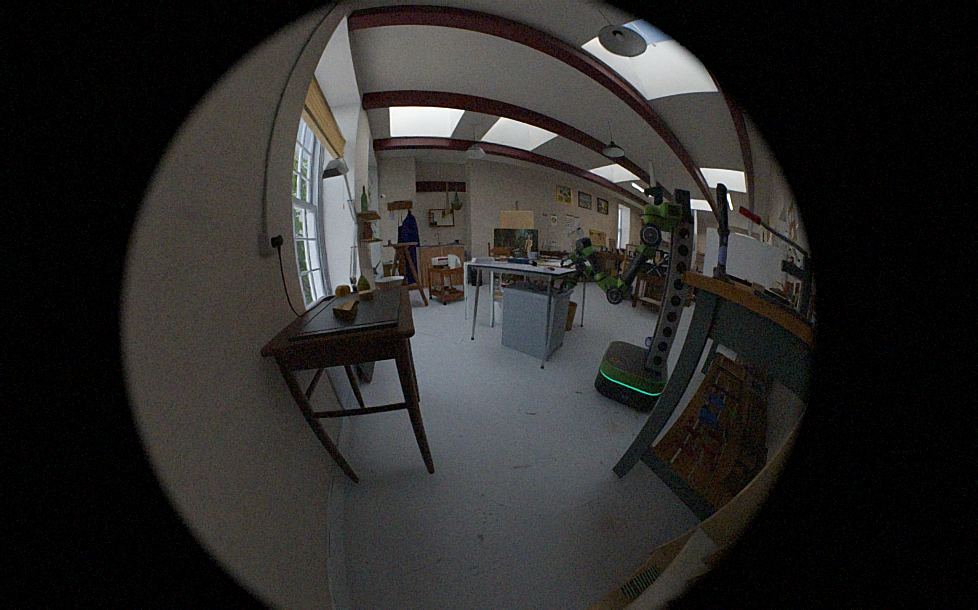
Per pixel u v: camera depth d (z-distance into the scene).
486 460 0.824
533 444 0.888
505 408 1.147
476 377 1.448
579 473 0.688
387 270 3.275
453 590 0.272
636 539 0.299
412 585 0.276
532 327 1.608
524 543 0.439
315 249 1.562
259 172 0.298
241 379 0.291
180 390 0.093
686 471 0.326
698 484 0.248
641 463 0.628
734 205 1.424
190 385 0.123
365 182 2.079
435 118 2.369
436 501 0.628
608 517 0.448
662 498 0.408
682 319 2.349
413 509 0.585
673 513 0.307
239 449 0.207
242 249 0.311
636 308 2.891
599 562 0.278
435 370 1.538
